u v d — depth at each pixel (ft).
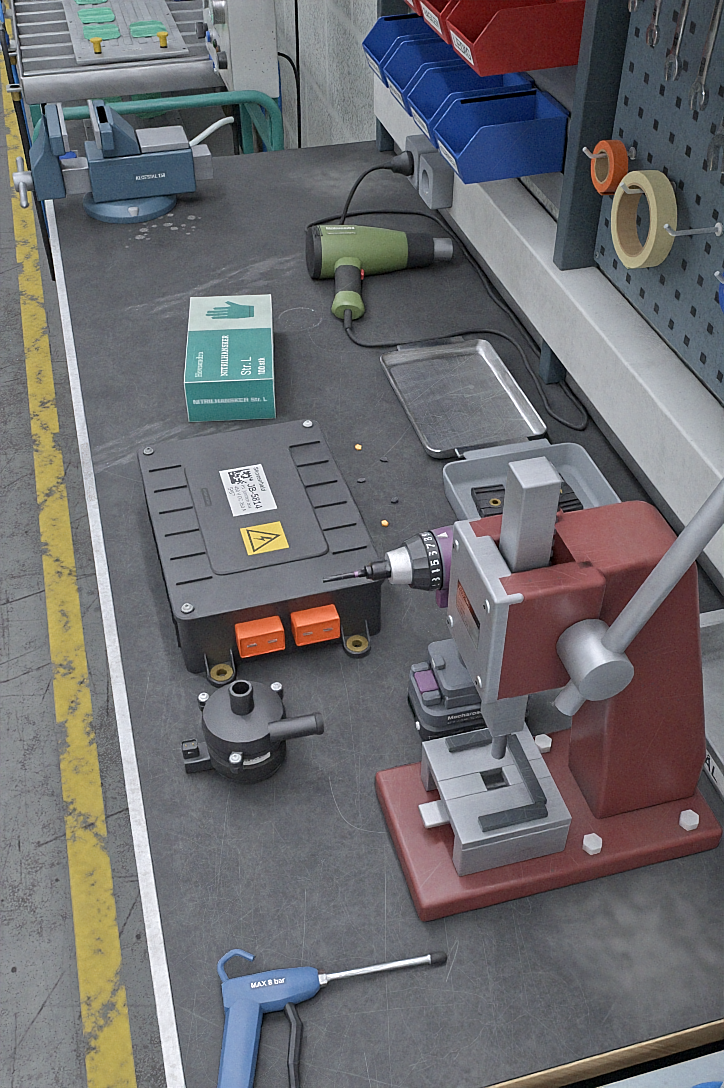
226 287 5.894
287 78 10.598
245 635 3.712
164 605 4.106
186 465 4.273
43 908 6.428
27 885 6.540
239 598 3.727
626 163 4.163
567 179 4.569
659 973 3.037
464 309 5.719
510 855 3.141
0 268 12.217
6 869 6.620
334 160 7.133
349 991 3.000
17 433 9.915
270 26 7.368
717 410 4.014
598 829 3.264
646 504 2.729
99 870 6.612
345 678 3.838
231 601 3.717
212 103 7.464
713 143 3.490
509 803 3.130
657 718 3.003
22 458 9.640
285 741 3.513
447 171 5.741
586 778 3.275
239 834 3.370
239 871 3.275
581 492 4.579
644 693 2.908
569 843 3.229
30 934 6.307
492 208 5.317
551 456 4.652
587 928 3.137
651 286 4.285
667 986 3.010
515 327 5.585
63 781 7.094
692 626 2.770
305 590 3.756
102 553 4.318
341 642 3.947
